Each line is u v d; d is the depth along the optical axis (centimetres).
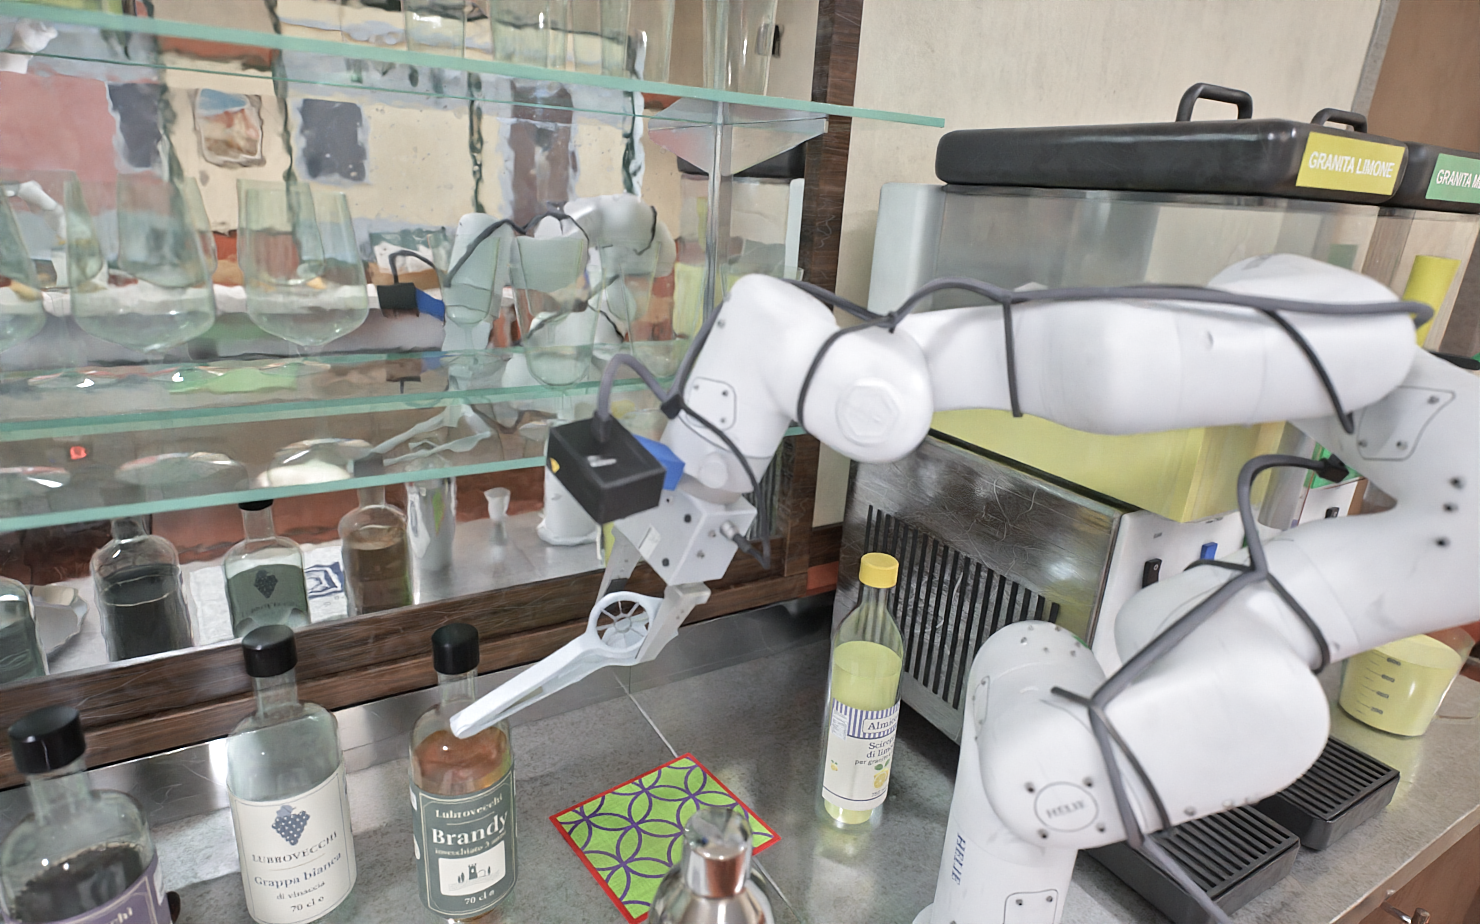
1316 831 82.3
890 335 53.1
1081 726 48.2
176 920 68.3
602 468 47.8
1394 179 66.0
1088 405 49.3
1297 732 44.7
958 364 57.7
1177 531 74.9
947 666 91.3
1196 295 44.4
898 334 54.5
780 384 50.3
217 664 76.5
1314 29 134.6
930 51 97.7
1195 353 45.3
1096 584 73.6
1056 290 50.7
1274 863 76.0
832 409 49.3
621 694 101.1
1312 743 45.0
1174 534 74.8
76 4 48.0
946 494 88.5
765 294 49.8
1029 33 104.5
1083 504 73.9
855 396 48.3
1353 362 43.8
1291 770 45.6
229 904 70.1
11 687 68.8
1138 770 46.4
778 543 107.4
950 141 83.1
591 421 51.5
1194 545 77.4
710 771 89.4
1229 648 46.5
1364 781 87.5
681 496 55.2
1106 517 71.9
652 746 92.8
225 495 53.7
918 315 58.1
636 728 95.7
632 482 47.8
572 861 76.5
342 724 83.9
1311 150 58.7
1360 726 104.2
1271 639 47.5
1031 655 56.6
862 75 93.9
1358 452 52.4
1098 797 48.1
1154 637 51.2
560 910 71.3
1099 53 111.7
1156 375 45.9
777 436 54.0
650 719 97.4
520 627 91.7
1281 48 131.7
